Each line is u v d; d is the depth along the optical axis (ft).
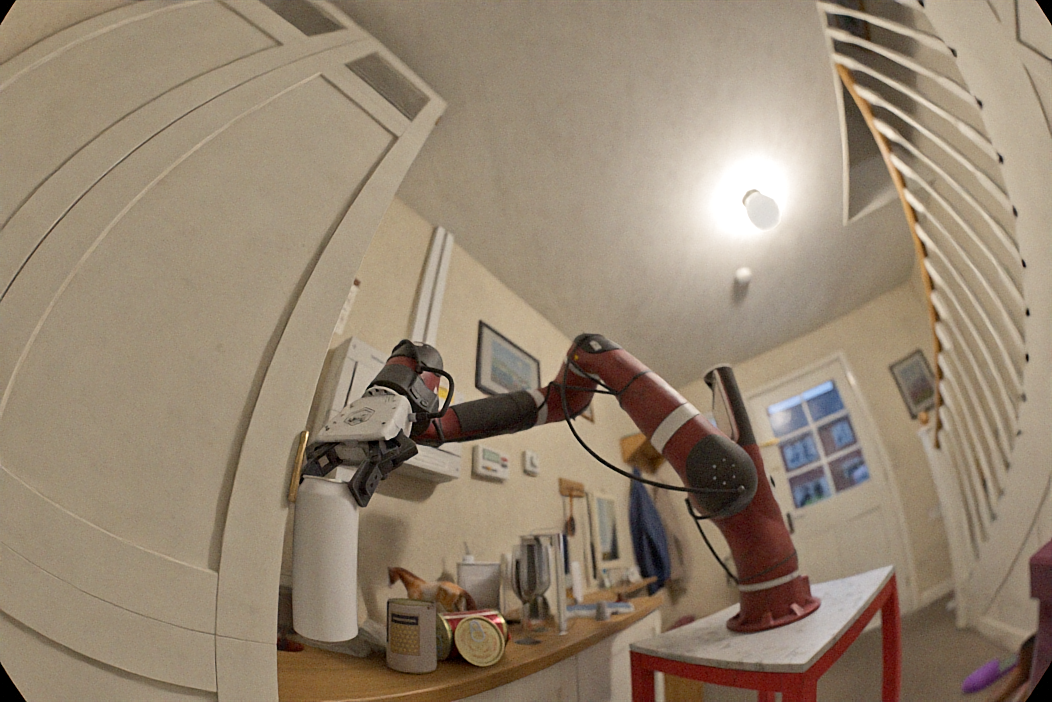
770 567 1.473
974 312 2.793
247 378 0.824
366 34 2.138
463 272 4.776
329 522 0.805
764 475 1.892
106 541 0.274
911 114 2.603
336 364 2.430
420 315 3.601
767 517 1.711
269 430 0.810
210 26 0.780
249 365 0.843
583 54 2.758
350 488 0.891
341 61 1.702
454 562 2.705
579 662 1.591
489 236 4.809
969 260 1.440
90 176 0.369
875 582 1.017
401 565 2.290
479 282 5.024
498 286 5.449
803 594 1.306
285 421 0.865
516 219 4.587
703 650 1.239
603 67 2.871
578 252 5.106
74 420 0.308
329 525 0.801
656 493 7.646
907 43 1.573
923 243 2.257
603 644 1.857
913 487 3.704
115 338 0.471
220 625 0.422
